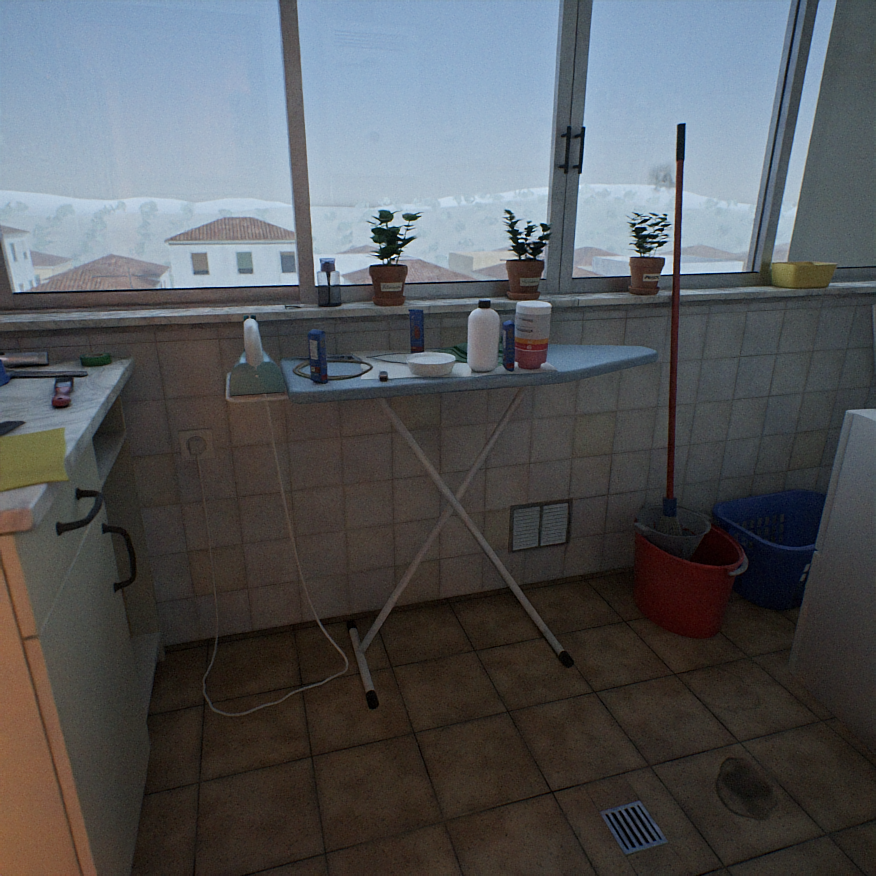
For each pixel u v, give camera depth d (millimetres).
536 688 1725
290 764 1490
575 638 1925
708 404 2172
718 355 2117
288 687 1730
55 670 871
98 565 1141
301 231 1694
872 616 1503
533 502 2099
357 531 1948
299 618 1990
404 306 1711
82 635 1007
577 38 1734
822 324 2198
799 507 2315
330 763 1492
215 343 1651
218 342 1653
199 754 1518
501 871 1252
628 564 2306
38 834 915
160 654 1821
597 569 2272
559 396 1995
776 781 1452
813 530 2305
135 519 1674
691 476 2255
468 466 1985
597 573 2268
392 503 1951
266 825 1344
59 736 877
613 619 2014
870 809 1385
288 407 1761
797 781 1450
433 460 1943
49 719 865
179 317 1560
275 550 1891
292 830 1333
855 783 1447
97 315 1550
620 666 1808
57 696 869
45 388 1270
